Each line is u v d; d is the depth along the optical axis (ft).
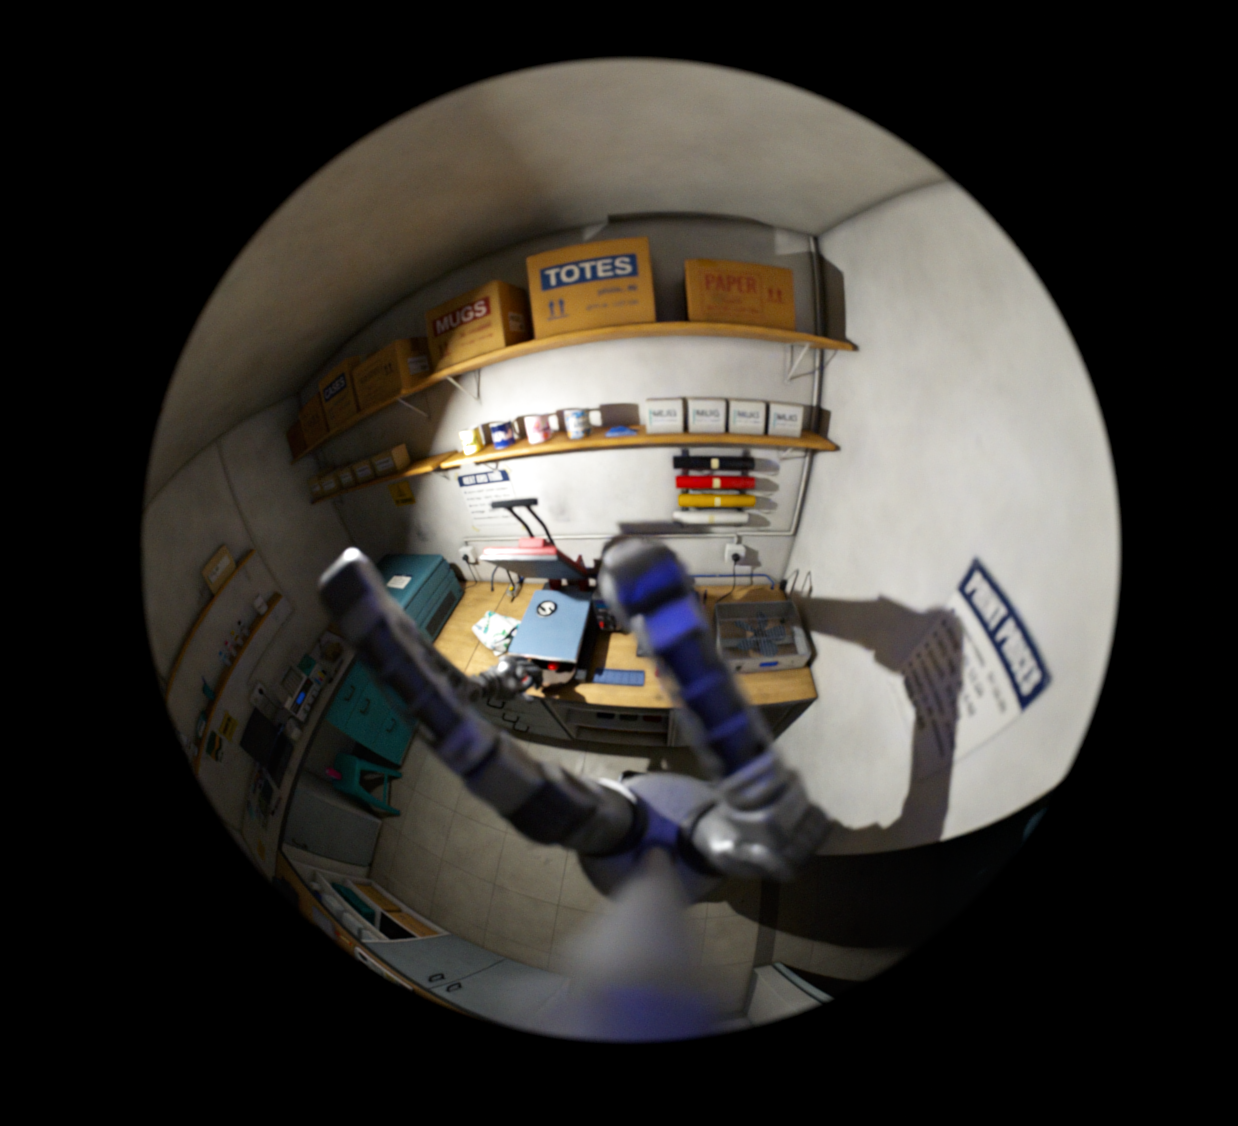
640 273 1.745
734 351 2.638
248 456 1.804
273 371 1.257
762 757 0.919
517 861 2.996
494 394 3.169
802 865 0.588
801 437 2.695
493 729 1.151
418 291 2.147
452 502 4.243
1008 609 0.561
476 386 3.083
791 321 1.788
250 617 1.985
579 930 1.816
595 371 2.959
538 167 0.662
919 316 0.847
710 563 4.459
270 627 2.503
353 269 0.864
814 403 2.776
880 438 1.815
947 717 0.865
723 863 0.883
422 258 1.419
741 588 4.590
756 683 3.205
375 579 1.130
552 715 4.253
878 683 1.787
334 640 3.900
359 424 3.373
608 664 3.686
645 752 5.030
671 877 0.452
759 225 1.569
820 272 1.772
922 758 0.944
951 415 0.928
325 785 2.345
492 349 2.211
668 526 4.140
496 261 2.051
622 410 3.226
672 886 0.357
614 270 1.733
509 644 3.985
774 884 2.243
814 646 3.200
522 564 3.117
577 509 4.121
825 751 2.372
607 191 1.155
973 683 0.728
